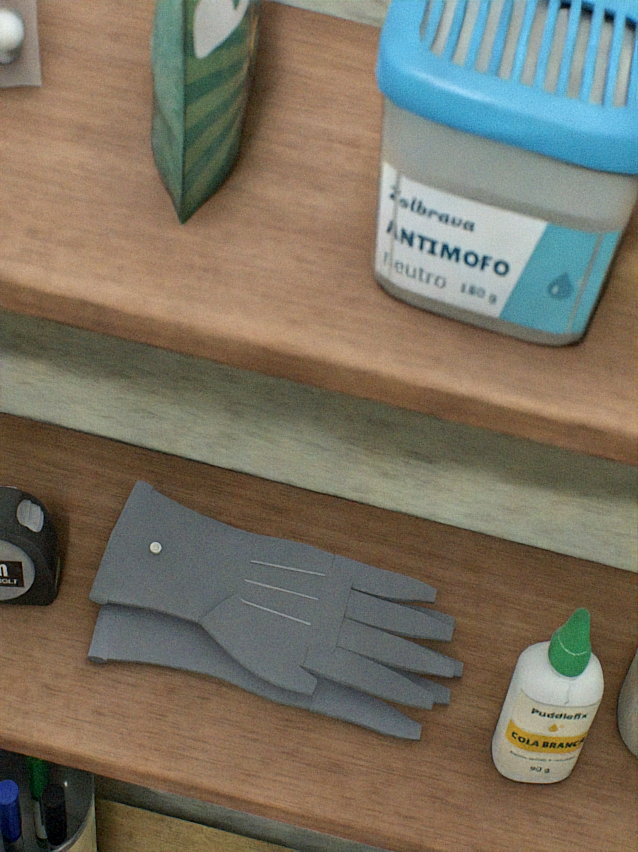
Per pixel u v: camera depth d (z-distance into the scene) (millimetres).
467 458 889
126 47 652
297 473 932
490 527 929
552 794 814
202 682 832
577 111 483
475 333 563
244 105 595
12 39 600
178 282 561
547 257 526
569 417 543
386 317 562
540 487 893
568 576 912
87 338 885
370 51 672
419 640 868
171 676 832
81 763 803
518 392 546
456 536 921
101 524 894
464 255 537
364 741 821
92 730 805
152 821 1206
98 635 835
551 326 551
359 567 876
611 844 799
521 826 799
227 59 554
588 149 483
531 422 548
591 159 486
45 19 658
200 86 544
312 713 828
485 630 878
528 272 534
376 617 855
